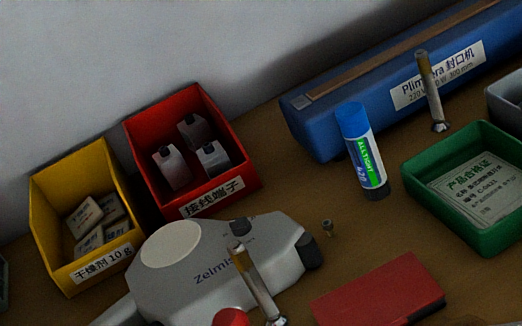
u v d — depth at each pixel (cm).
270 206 61.1
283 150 68.8
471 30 62.0
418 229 50.4
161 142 76.0
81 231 67.8
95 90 72.8
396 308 42.5
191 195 62.0
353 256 50.8
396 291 43.8
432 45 62.4
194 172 71.3
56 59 69.7
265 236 51.3
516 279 42.0
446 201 51.1
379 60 63.1
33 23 67.1
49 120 72.3
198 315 48.1
